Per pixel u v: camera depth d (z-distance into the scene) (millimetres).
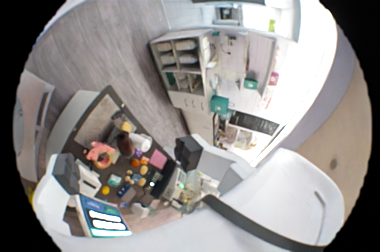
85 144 352
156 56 1471
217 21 2865
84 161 352
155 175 886
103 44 769
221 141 4185
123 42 990
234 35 1188
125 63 1176
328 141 885
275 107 1861
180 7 1435
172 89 2037
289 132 1804
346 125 454
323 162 898
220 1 1393
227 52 1474
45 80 293
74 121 354
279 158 53
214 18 2907
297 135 1716
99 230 149
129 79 1342
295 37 754
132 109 1573
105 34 714
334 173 546
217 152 63
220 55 1575
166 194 955
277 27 2695
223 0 1342
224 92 2234
